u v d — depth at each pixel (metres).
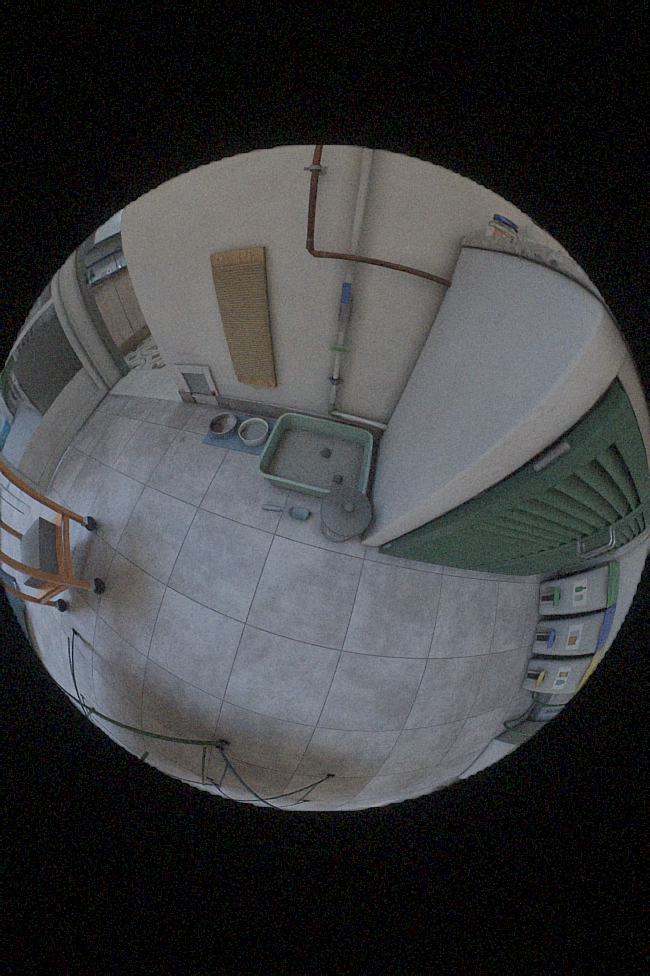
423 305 0.390
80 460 0.776
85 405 0.868
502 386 0.163
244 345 0.610
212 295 0.467
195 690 0.410
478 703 0.381
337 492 0.575
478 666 0.479
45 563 0.273
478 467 0.207
